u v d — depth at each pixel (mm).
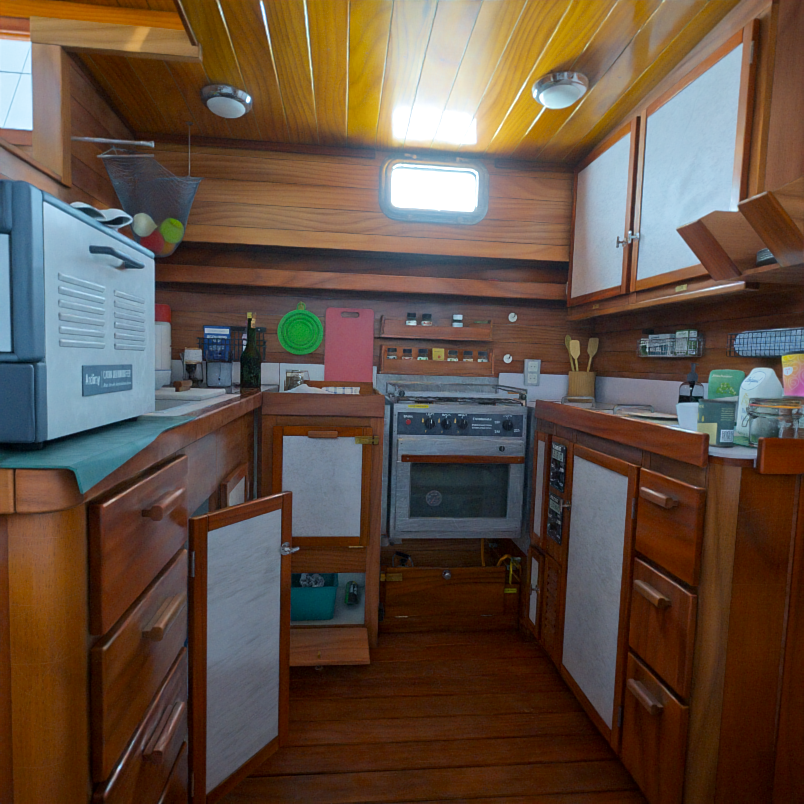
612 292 2034
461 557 2704
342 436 2009
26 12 2266
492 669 1986
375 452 2046
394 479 2093
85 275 740
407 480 2067
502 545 2533
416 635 2216
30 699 607
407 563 2678
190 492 1163
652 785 1261
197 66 1775
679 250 1640
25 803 615
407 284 2406
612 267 2049
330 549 2058
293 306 2522
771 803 1162
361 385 2492
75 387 720
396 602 2199
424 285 2414
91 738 711
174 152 2262
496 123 2089
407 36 1603
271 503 1313
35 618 600
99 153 1919
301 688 1833
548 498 1967
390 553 2665
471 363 2506
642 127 1853
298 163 2317
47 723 613
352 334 2545
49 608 604
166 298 2461
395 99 1940
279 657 1381
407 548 2671
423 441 2062
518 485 2115
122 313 859
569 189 2447
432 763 1510
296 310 2478
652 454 1331
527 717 1721
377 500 2062
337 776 1452
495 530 2120
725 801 1148
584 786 1445
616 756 1557
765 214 1087
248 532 1259
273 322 2519
